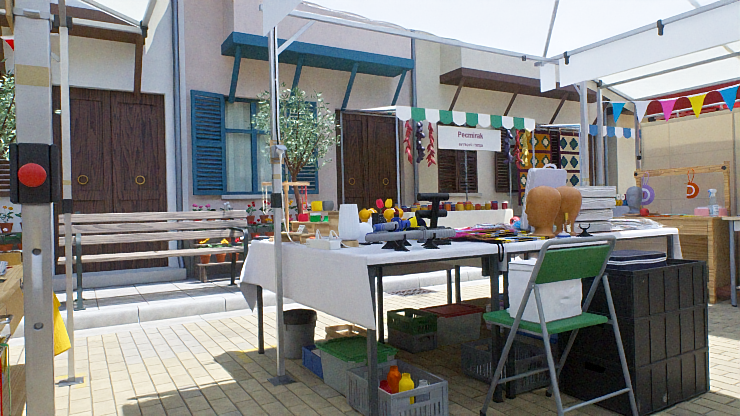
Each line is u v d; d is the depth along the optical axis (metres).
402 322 3.289
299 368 2.964
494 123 6.828
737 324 3.739
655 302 2.221
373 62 7.248
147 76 6.256
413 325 3.191
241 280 3.203
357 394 2.301
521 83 8.765
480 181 9.018
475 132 6.695
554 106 10.047
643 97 5.578
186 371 2.979
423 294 5.370
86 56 5.924
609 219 3.157
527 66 8.890
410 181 8.245
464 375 2.769
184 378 2.837
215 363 3.106
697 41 3.048
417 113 6.181
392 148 8.221
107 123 6.112
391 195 8.174
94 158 6.053
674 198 5.324
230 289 5.304
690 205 5.187
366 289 1.999
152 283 5.907
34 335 0.668
